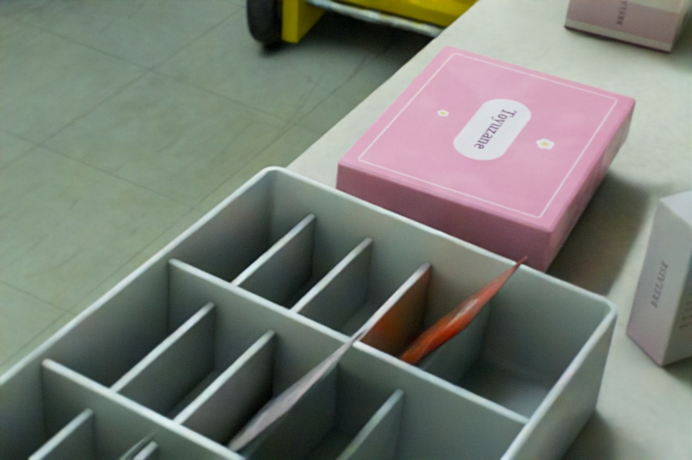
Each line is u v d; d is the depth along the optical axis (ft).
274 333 1.578
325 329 1.538
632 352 1.773
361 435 1.454
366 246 1.726
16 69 7.961
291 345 1.575
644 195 2.067
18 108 7.626
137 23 8.507
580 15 2.458
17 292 6.354
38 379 1.474
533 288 1.637
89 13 8.566
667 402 1.702
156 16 8.598
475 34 2.446
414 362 1.538
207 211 6.964
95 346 1.550
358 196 1.868
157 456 1.431
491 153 1.896
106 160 7.274
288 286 1.774
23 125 7.492
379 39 8.555
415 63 2.348
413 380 1.496
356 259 1.712
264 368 1.587
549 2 2.565
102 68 8.040
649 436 1.651
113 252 6.641
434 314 1.744
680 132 2.220
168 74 8.037
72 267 6.528
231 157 7.377
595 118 1.989
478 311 1.488
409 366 1.497
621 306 1.848
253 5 8.010
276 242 1.834
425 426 1.521
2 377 1.425
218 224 1.698
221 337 1.635
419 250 1.704
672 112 2.269
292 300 1.791
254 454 1.430
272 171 1.768
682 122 2.245
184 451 1.405
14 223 6.777
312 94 7.965
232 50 8.318
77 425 1.440
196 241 1.665
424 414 1.513
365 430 1.460
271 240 1.835
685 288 1.678
